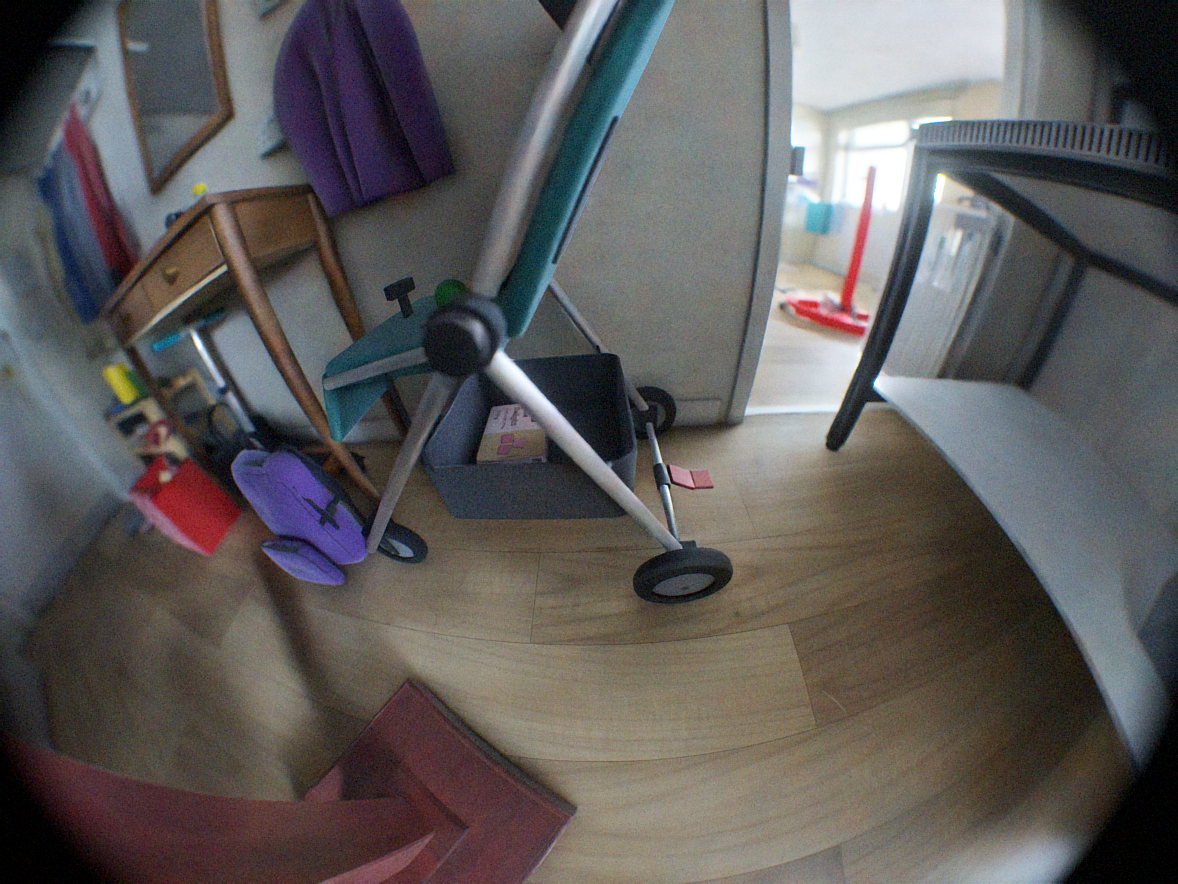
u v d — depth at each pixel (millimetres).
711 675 401
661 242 595
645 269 637
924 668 293
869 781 199
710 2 250
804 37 1030
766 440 822
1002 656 225
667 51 334
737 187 501
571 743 344
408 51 246
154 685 256
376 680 411
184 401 882
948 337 649
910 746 210
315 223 489
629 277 651
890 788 176
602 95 159
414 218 557
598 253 619
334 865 77
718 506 669
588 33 116
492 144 467
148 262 259
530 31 315
